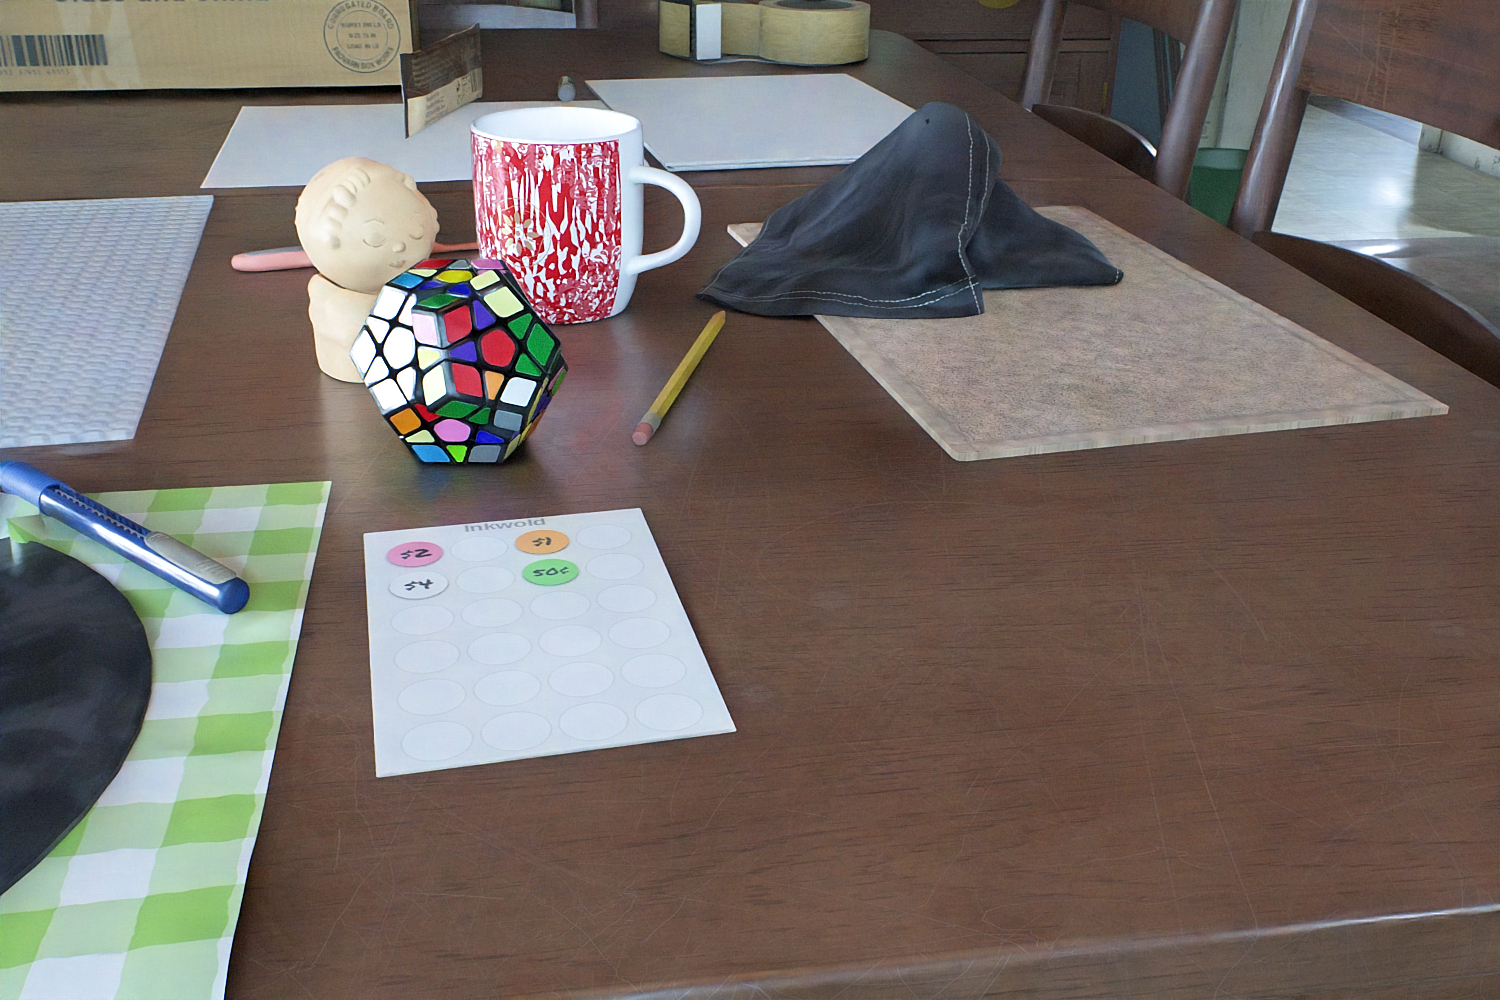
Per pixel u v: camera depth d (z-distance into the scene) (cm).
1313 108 546.4
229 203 95.4
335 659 46.1
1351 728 43.7
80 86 125.1
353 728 42.8
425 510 55.7
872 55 153.6
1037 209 96.3
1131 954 35.6
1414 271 358.9
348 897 36.3
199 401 65.0
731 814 39.5
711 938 35.3
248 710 43.4
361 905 36.1
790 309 76.6
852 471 59.6
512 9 191.2
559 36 161.4
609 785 40.6
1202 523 55.9
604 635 47.5
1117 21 288.9
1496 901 37.1
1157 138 294.1
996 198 82.0
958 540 54.3
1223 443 62.9
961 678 45.8
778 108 123.9
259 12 125.4
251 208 94.4
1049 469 60.1
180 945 34.1
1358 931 36.5
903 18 281.7
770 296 78.4
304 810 39.4
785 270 82.3
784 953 34.8
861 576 51.6
